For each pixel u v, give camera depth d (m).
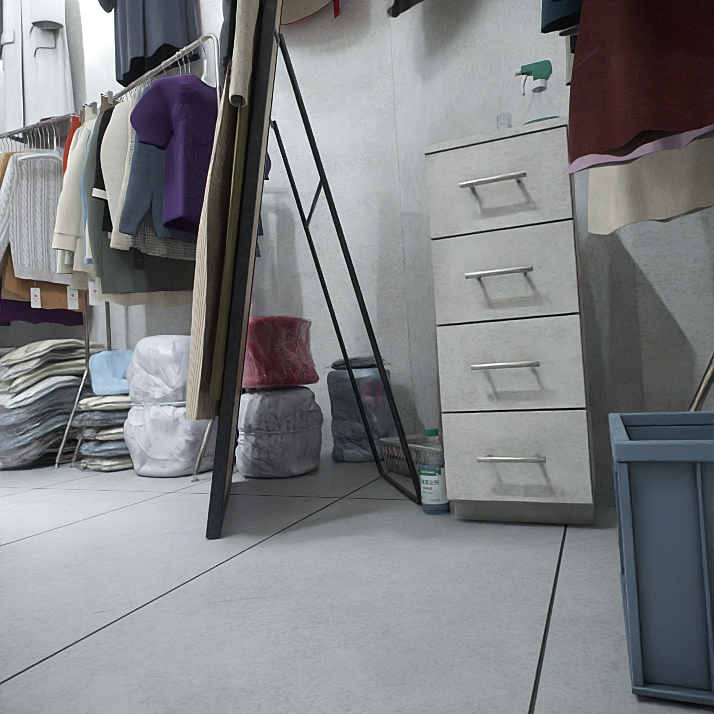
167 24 2.655
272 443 1.972
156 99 2.064
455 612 0.814
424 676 0.649
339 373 2.260
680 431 0.845
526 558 1.022
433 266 1.273
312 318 2.624
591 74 0.768
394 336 2.473
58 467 2.575
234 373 1.284
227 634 0.787
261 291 2.729
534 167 1.191
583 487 1.154
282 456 1.969
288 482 1.898
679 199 0.940
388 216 2.484
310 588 0.939
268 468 1.963
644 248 1.421
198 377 1.157
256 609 0.866
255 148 1.311
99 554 1.202
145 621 0.846
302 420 2.027
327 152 2.597
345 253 1.433
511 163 1.209
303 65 2.646
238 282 1.293
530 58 1.726
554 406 1.175
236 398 1.584
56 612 0.901
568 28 0.950
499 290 1.218
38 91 2.992
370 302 2.516
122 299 2.398
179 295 2.621
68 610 0.906
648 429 0.861
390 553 1.095
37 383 2.629
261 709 0.603
